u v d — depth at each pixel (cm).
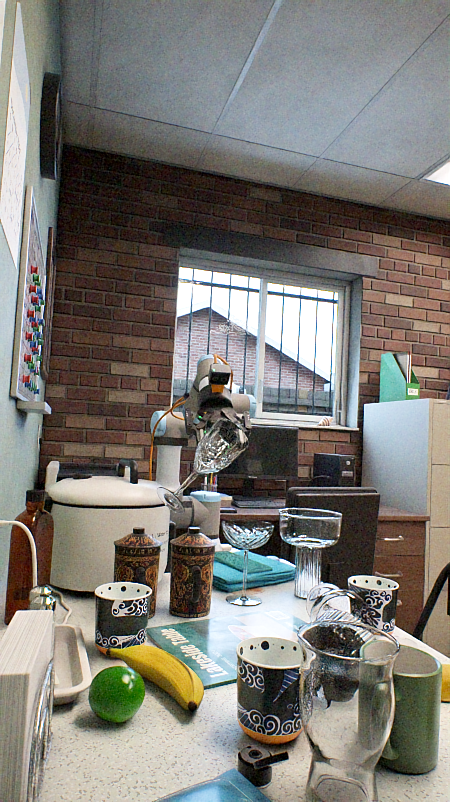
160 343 292.1
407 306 340.3
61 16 195.0
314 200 324.3
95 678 57.2
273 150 278.0
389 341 335.1
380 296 334.5
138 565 87.9
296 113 245.7
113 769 48.8
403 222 342.2
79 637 74.1
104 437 281.0
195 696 58.5
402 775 50.2
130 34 202.3
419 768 50.2
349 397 337.6
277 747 53.7
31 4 112.7
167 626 84.7
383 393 315.6
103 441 280.7
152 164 295.5
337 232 327.6
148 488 105.0
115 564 89.7
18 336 123.4
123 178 291.1
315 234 324.0
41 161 157.0
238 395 129.8
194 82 227.9
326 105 238.7
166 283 294.7
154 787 46.6
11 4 87.3
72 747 51.9
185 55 212.0
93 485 101.2
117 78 227.9
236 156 285.8
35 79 130.2
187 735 55.0
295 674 53.3
